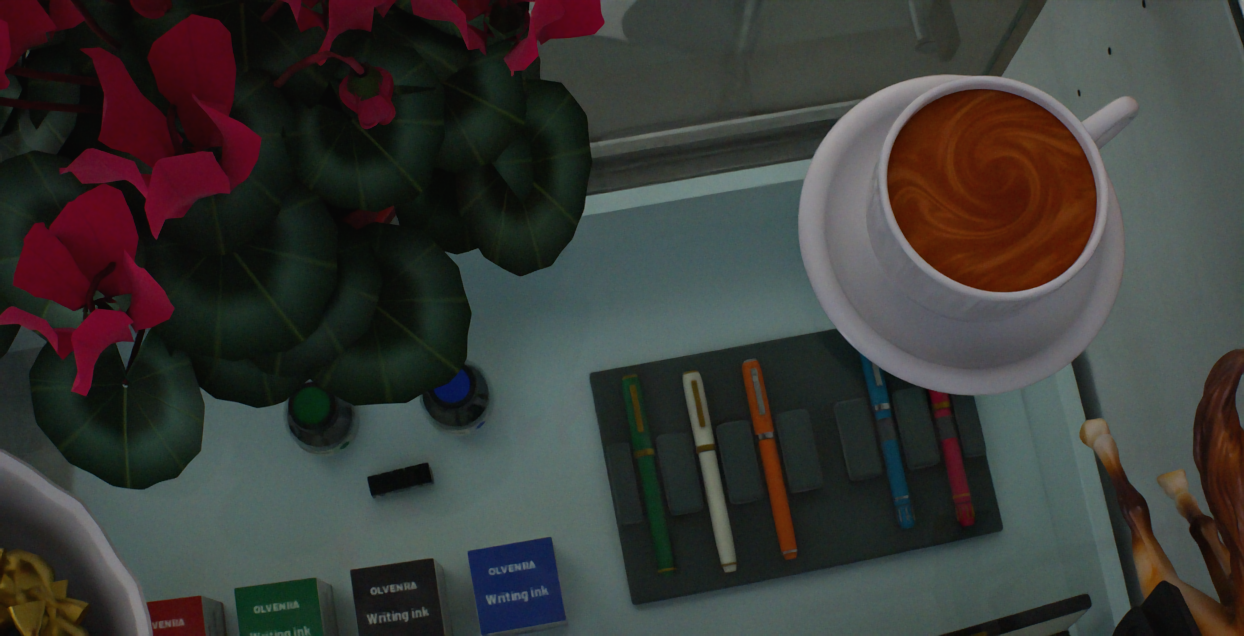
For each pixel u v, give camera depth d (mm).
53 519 568
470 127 503
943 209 603
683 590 1028
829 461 1057
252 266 477
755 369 1057
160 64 384
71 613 556
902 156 609
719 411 1065
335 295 493
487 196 523
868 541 1042
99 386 501
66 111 440
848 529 1044
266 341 486
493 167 527
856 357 1080
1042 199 606
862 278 660
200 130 406
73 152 468
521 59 397
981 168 609
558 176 550
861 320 642
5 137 470
